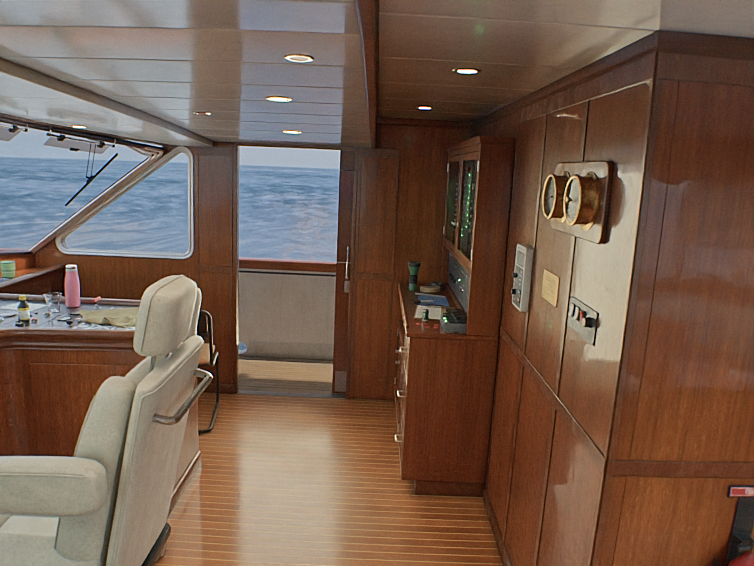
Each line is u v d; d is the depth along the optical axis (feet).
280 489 10.316
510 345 8.901
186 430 10.186
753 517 5.222
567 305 6.396
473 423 10.067
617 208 5.186
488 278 9.595
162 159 13.527
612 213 5.294
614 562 5.326
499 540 8.848
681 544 5.291
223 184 13.638
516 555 7.958
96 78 6.608
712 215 4.725
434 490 10.342
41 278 13.058
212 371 14.490
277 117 9.394
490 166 9.260
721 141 4.613
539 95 7.870
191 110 8.956
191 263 13.988
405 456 10.186
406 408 10.020
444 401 9.994
